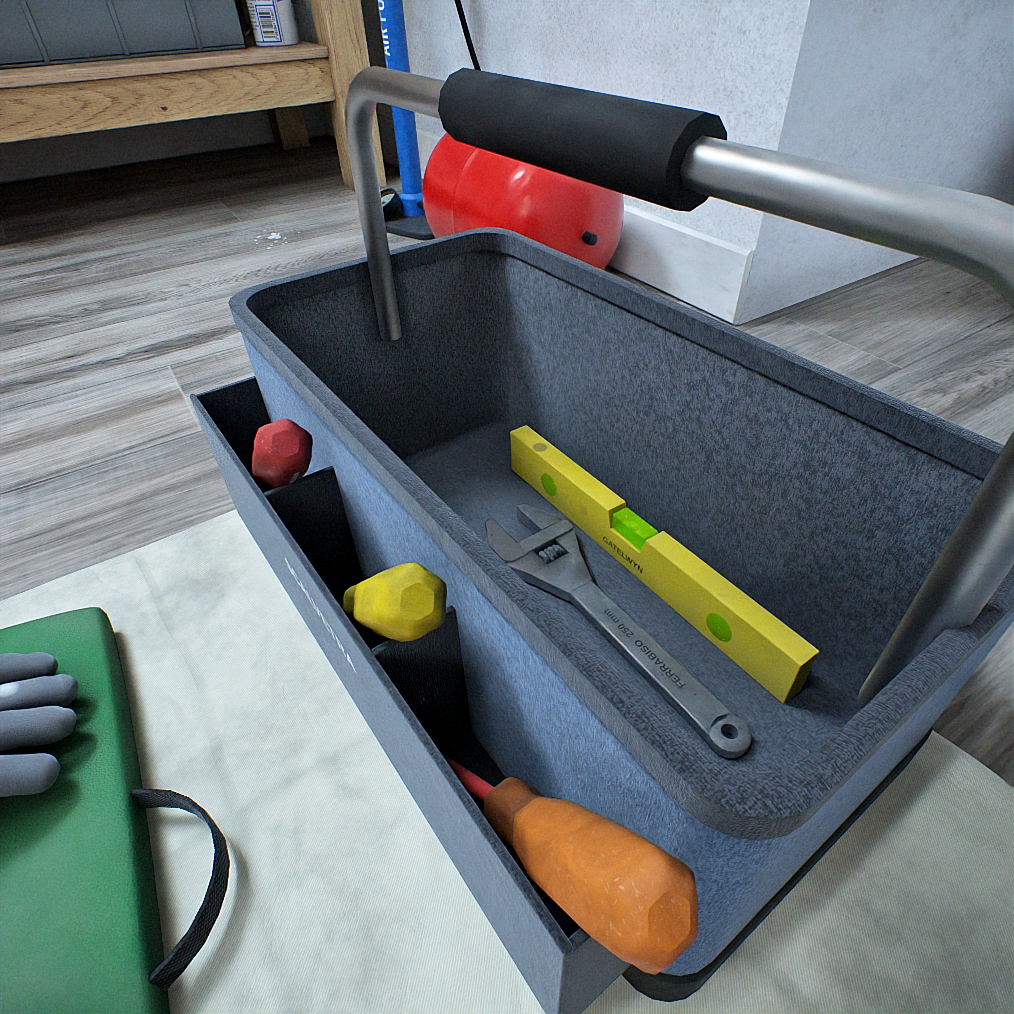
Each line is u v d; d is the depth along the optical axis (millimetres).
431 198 876
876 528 347
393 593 242
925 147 842
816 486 368
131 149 1526
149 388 738
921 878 336
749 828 172
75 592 500
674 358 418
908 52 725
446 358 565
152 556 528
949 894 330
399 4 973
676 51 753
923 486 316
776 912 326
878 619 371
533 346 545
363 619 267
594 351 481
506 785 250
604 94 243
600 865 173
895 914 324
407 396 562
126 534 551
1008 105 896
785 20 636
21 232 1174
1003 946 312
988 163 951
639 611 461
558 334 509
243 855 352
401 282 500
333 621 303
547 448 542
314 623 375
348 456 333
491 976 308
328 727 409
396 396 555
